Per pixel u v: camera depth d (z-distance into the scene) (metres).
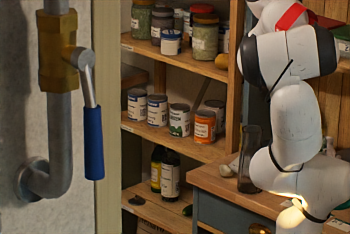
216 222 3.081
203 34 3.294
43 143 0.909
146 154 4.058
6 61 0.852
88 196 0.971
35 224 0.929
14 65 0.859
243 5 3.084
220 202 3.044
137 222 3.883
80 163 0.950
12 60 0.856
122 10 3.942
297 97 2.005
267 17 2.091
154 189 3.856
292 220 2.238
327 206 2.198
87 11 0.904
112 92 0.950
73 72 0.831
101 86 0.937
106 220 0.993
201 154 3.378
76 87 0.836
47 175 0.896
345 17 3.119
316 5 3.193
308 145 2.081
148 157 4.053
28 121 0.888
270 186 2.225
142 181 4.122
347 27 3.002
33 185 0.894
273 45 2.018
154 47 3.476
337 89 3.216
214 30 3.299
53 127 0.847
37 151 0.906
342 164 2.184
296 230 2.234
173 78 3.819
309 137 2.065
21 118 0.881
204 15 3.327
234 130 3.225
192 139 3.505
